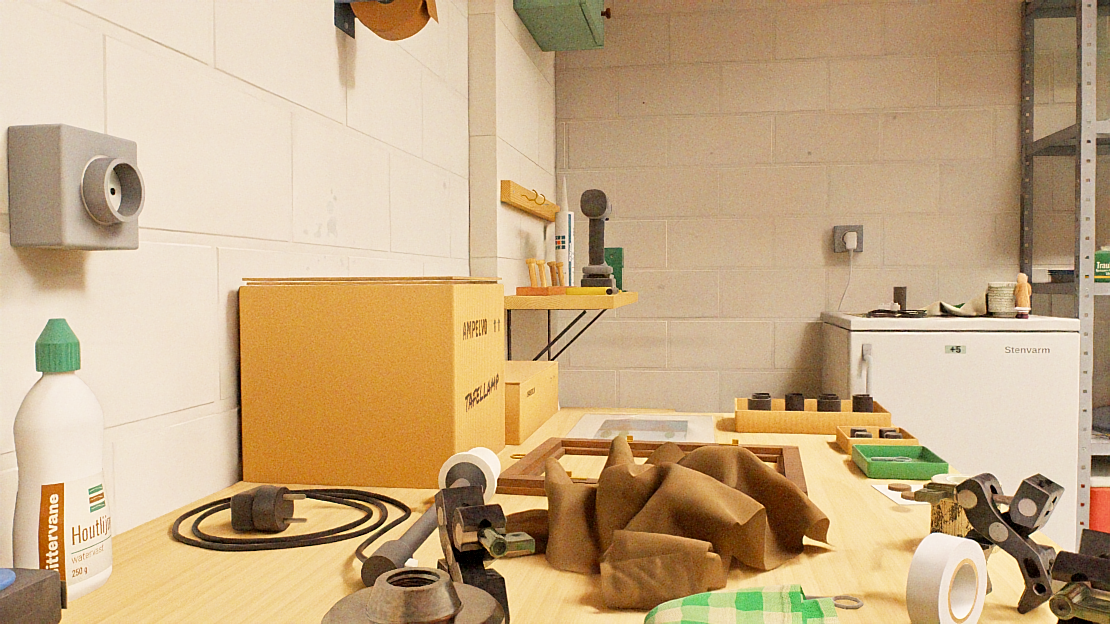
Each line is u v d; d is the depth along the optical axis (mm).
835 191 2810
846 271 2814
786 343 2852
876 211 2792
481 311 963
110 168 620
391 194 1375
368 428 874
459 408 875
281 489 715
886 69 2771
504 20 1893
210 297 864
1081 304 2289
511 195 1860
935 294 2774
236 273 913
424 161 1546
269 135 983
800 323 2842
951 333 2208
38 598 495
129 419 740
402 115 1426
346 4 1191
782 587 482
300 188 1061
